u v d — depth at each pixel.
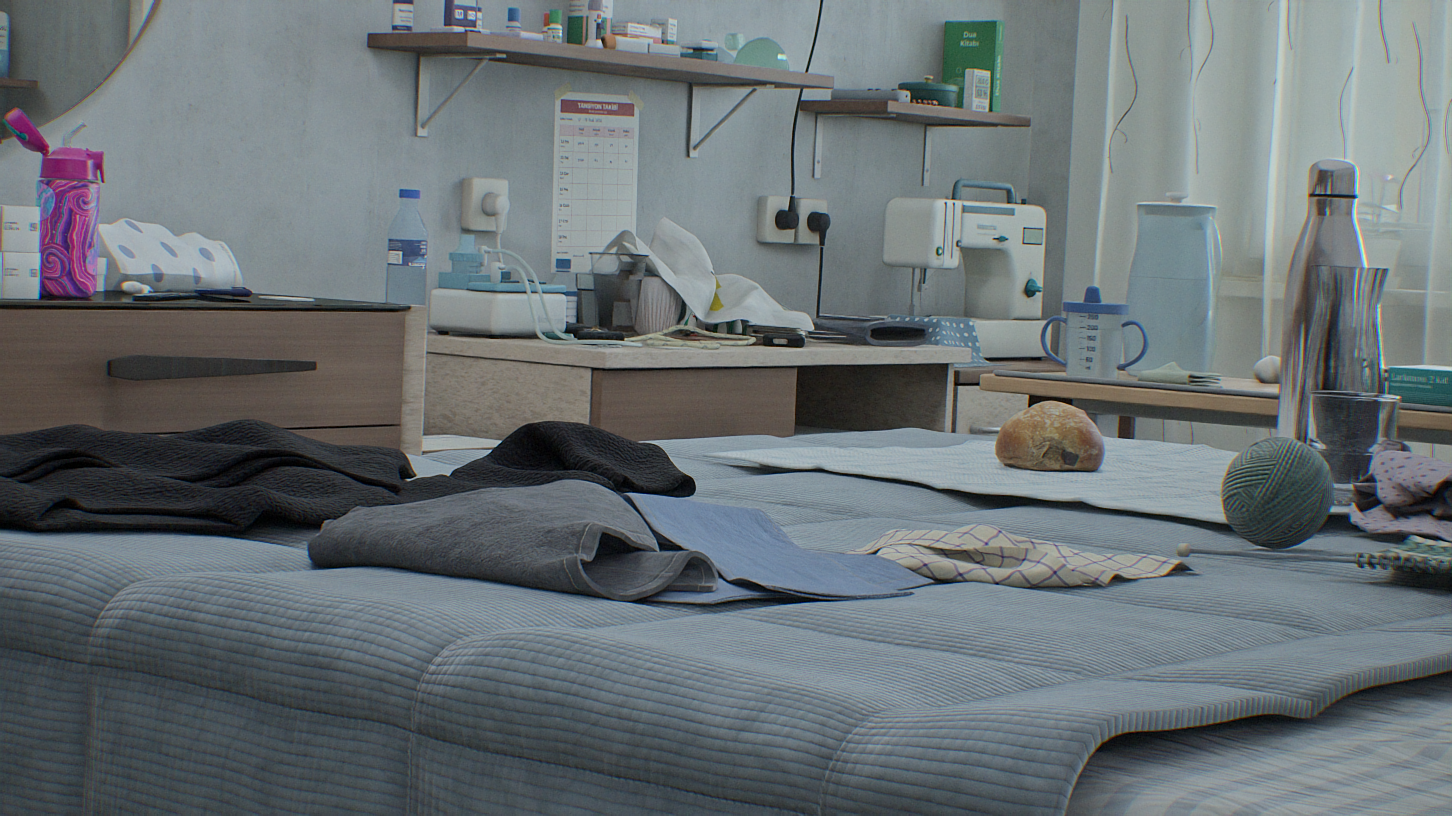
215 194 3.936
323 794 1.463
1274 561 1.990
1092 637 1.528
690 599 1.629
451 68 4.285
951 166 5.370
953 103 5.090
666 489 2.170
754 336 4.364
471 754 1.399
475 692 1.396
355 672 1.455
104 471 1.926
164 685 1.553
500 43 4.060
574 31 4.459
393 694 1.435
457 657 1.423
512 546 1.622
